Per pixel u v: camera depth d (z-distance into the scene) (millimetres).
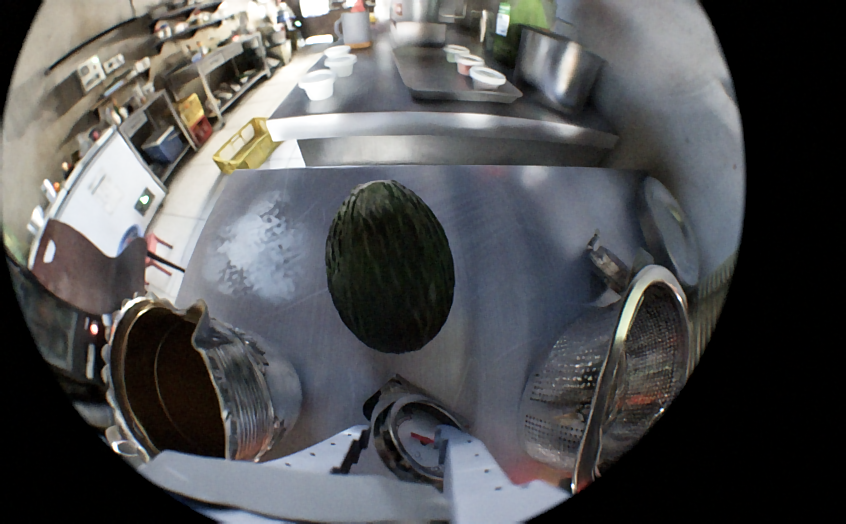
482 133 281
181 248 1009
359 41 522
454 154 325
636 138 187
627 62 163
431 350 92
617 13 130
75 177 379
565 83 226
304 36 5037
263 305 113
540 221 141
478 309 105
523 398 55
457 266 127
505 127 269
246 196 180
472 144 308
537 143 292
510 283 112
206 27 1943
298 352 93
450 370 82
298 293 120
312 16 4597
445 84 324
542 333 83
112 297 355
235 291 118
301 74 2986
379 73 373
